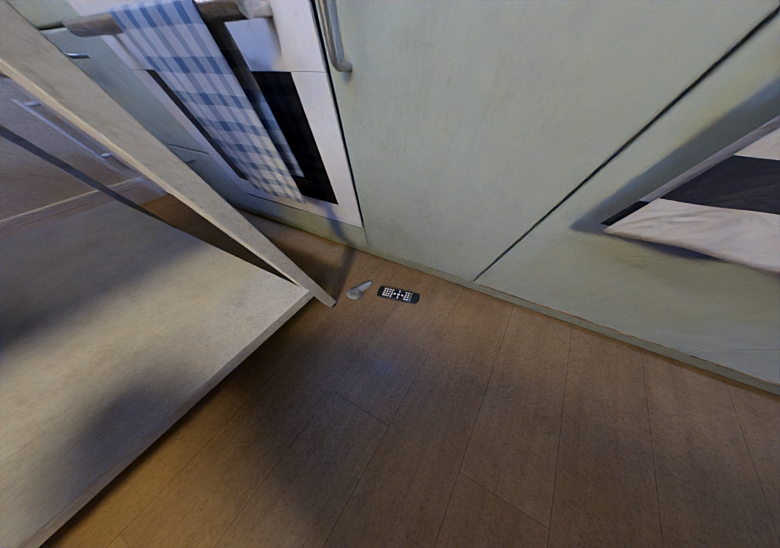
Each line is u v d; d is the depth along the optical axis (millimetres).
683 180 172
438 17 180
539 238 341
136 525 390
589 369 545
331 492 410
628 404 491
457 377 542
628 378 528
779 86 139
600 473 416
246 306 472
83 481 288
